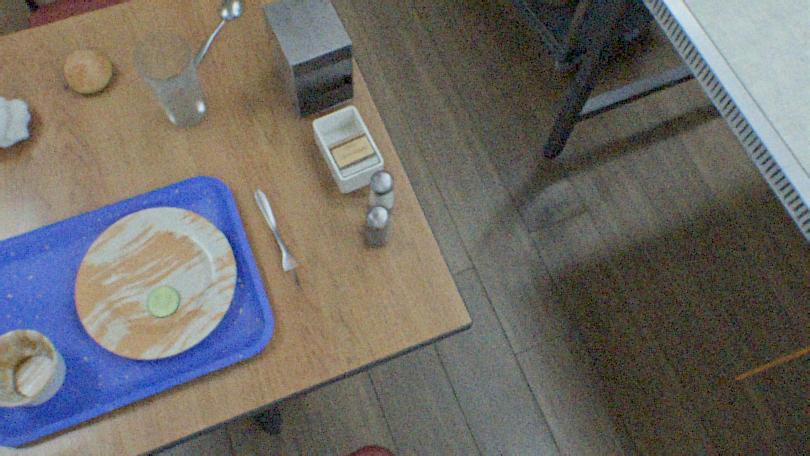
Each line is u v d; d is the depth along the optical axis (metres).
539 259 1.879
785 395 1.763
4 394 0.941
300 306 1.037
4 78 1.169
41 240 1.048
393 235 1.088
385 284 1.056
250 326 1.017
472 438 1.690
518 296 1.836
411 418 1.703
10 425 0.947
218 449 1.656
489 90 2.083
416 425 1.697
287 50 1.034
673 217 1.945
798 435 1.726
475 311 1.815
